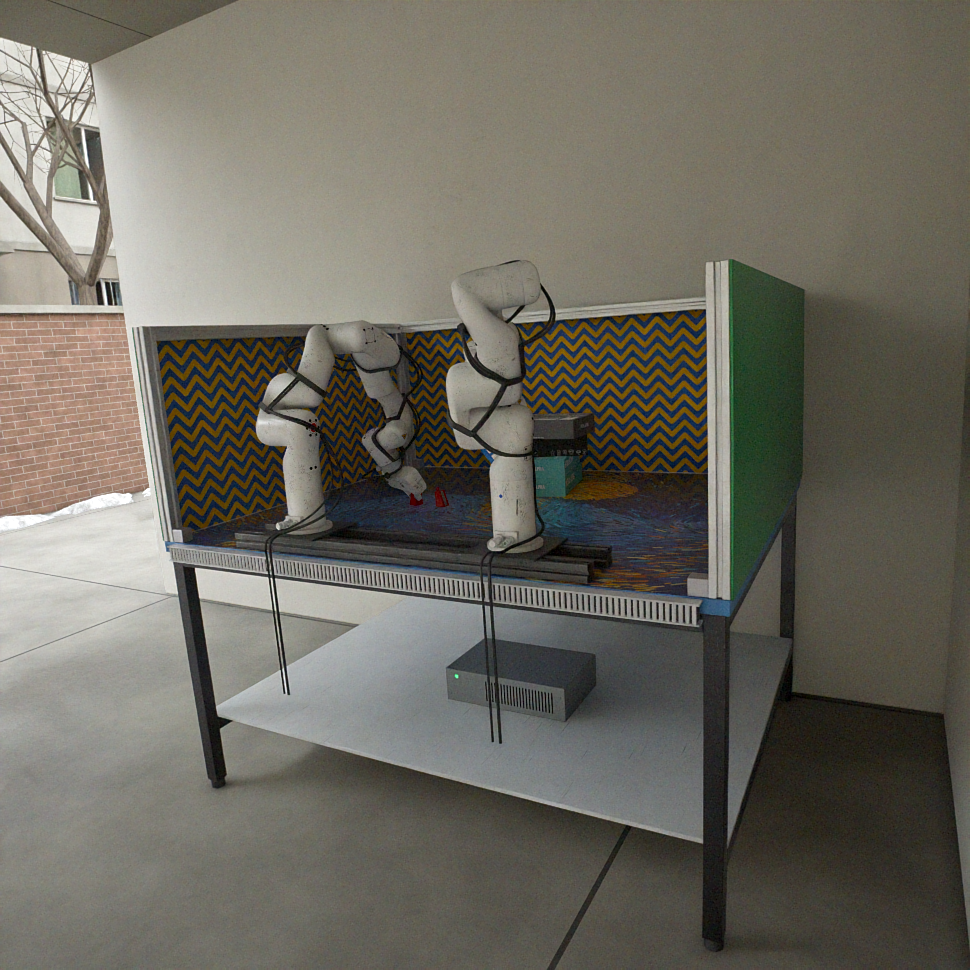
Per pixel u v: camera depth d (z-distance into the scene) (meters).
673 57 2.366
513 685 2.088
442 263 2.932
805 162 2.245
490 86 2.688
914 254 2.154
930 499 2.263
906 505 2.300
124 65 3.575
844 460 2.363
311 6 2.988
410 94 2.851
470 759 1.877
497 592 1.538
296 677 2.432
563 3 2.499
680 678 2.245
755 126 2.292
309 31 3.017
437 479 2.799
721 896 1.472
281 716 2.168
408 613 2.969
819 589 2.480
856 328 2.270
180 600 2.120
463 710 2.138
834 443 2.368
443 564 1.643
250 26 3.157
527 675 2.107
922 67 2.048
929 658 2.352
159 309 3.788
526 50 2.596
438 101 2.800
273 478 2.457
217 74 3.299
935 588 2.305
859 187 2.189
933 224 2.115
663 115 2.419
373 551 1.733
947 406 2.191
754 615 2.606
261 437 1.881
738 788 1.676
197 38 3.315
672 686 2.197
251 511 2.376
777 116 2.256
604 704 2.117
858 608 2.430
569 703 2.049
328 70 3.010
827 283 2.285
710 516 1.322
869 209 2.188
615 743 1.906
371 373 2.083
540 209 2.691
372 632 2.789
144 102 3.556
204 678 2.164
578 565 1.482
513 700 2.098
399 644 2.657
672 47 2.361
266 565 1.857
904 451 2.273
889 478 2.309
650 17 2.374
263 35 3.133
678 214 2.461
